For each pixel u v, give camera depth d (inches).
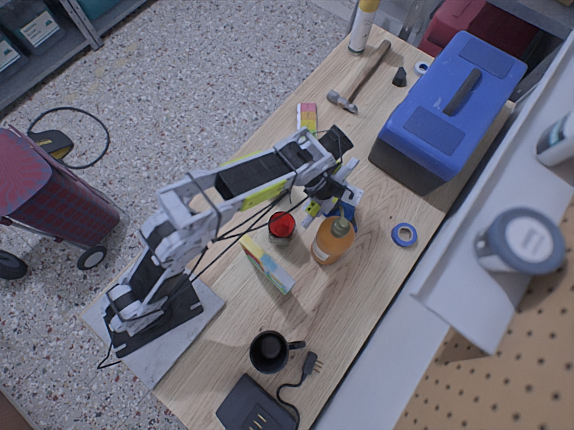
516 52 42.94
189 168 72.19
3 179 42.56
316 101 37.26
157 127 75.72
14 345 59.11
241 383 26.07
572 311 10.22
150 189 70.29
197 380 27.17
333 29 87.40
